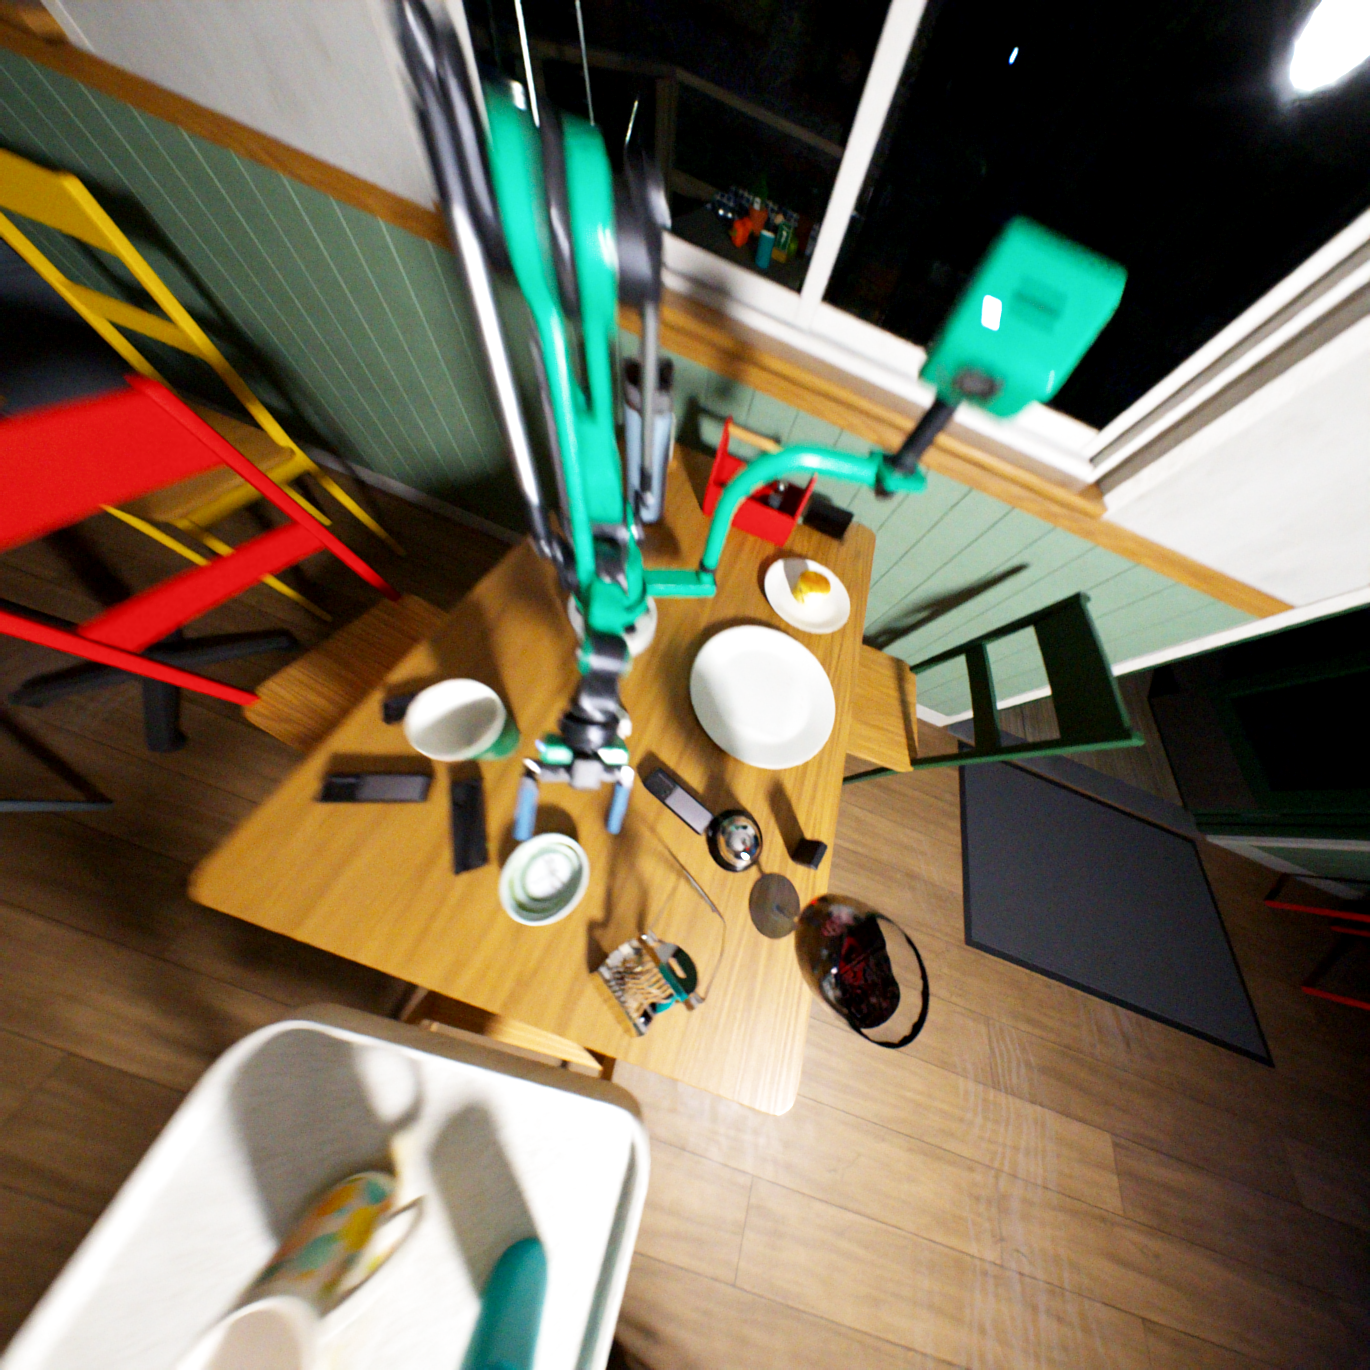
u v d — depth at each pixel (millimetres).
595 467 266
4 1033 676
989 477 670
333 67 516
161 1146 249
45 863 784
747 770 481
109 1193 627
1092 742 555
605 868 393
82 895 775
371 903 337
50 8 562
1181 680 2111
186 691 985
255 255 791
